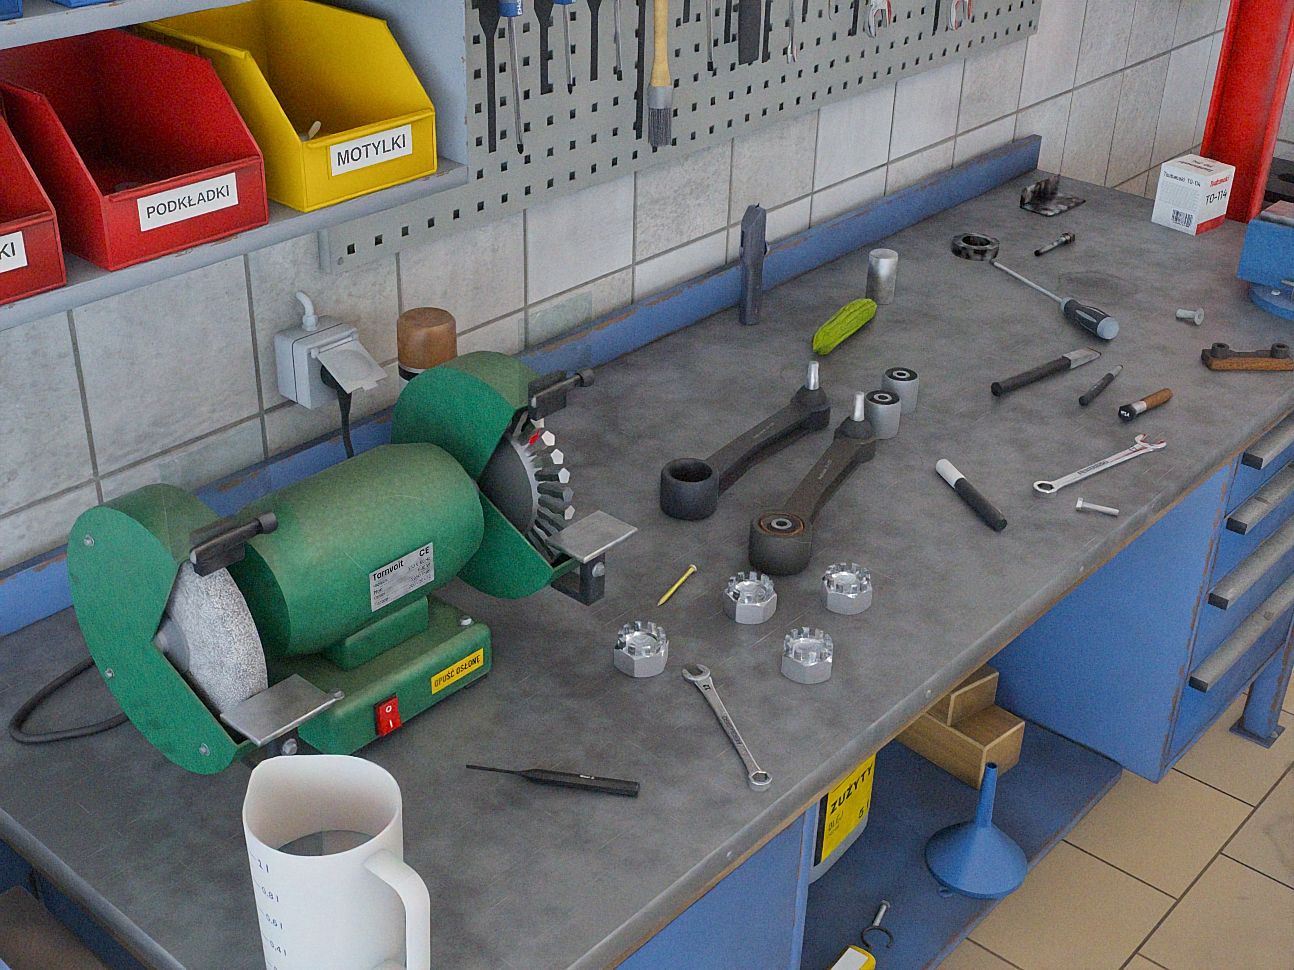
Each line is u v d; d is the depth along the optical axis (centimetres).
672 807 134.7
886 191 255.2
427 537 138.3
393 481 138.3
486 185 184.0
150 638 127.2
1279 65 267.1
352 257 172.5
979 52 258.0
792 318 224.0
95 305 152.8
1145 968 238.4
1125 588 233.6
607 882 126.8
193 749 129.3
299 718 121.4
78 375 154.3
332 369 167.8
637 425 194.8
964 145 268.9
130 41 137.5
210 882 125.7
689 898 129.7
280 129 134.4
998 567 168.8
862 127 243.3
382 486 137.5
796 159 233.0
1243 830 265.4
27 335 148.5
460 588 162.7
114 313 154.7
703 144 211.9
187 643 126.3
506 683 149.1
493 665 151.5
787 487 182.5
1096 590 237.1
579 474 183.9
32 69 138.8
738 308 226.6
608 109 195.3
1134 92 312.4
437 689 143.4
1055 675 247.8
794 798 137.9
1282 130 349.9
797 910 157.9
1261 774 278.1
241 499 170.0
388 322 182.7
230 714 121.6
